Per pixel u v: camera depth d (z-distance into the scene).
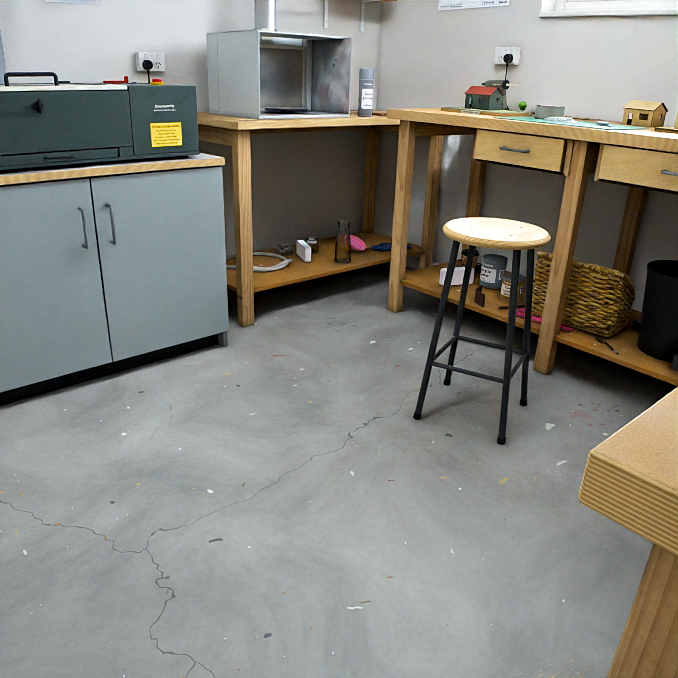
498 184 2.943
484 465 1.744
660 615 0.317
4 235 1.741
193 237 2.156
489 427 1.936
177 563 1.355
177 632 1.183
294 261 3.000
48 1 2.192
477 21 2.800
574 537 1.472
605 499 0.304
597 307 2.209
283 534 1.456
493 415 2.006
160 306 2.160
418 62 3.122
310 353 2.403
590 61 2.451
